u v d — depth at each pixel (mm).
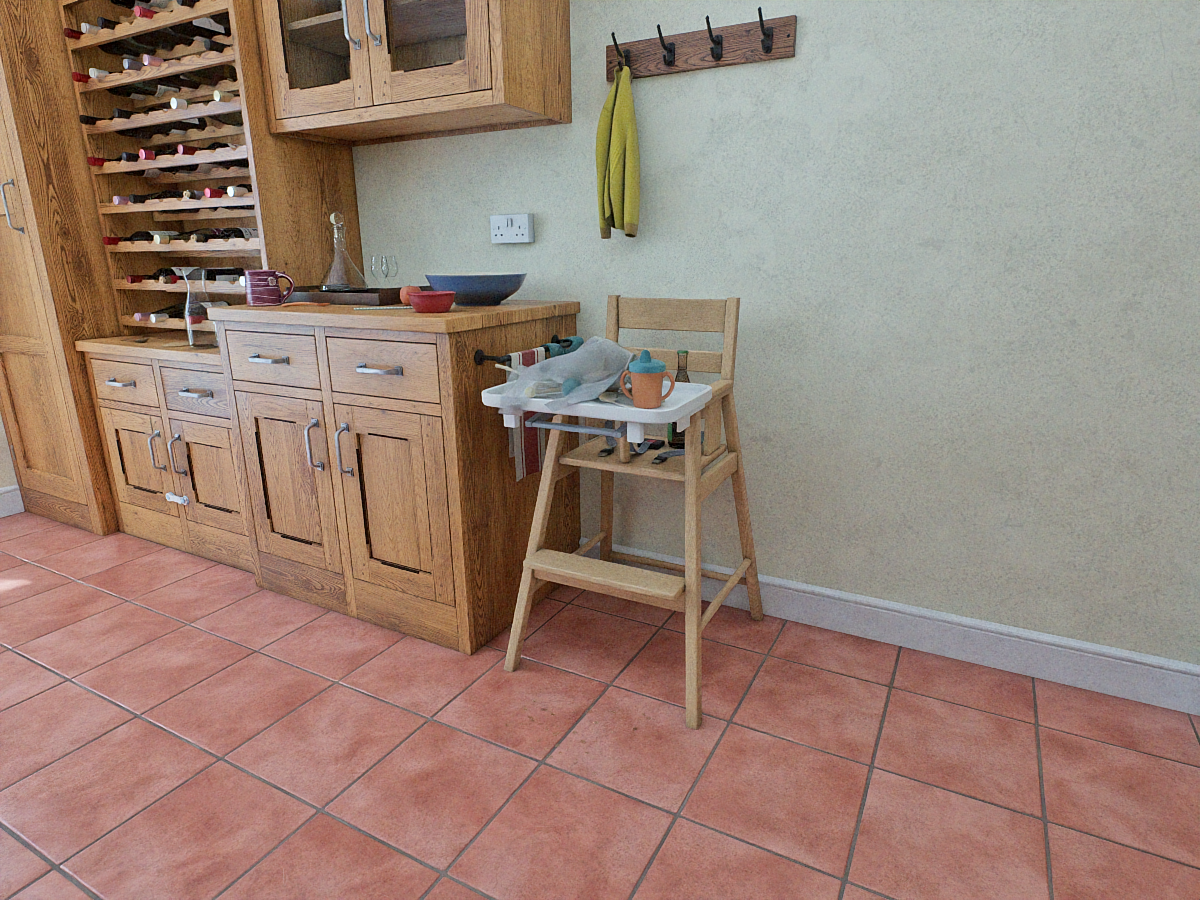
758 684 1759
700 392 1498
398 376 1779
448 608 1893
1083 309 1560
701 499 1641
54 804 1396
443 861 1256
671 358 1885
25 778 1469
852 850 1273
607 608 2142
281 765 1497
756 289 1895
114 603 2203
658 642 1953
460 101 1813
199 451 2400
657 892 1191
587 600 2193
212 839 1309
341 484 1982
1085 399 1598
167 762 1509
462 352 1721
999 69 1531
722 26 1779
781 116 1763
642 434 1389
